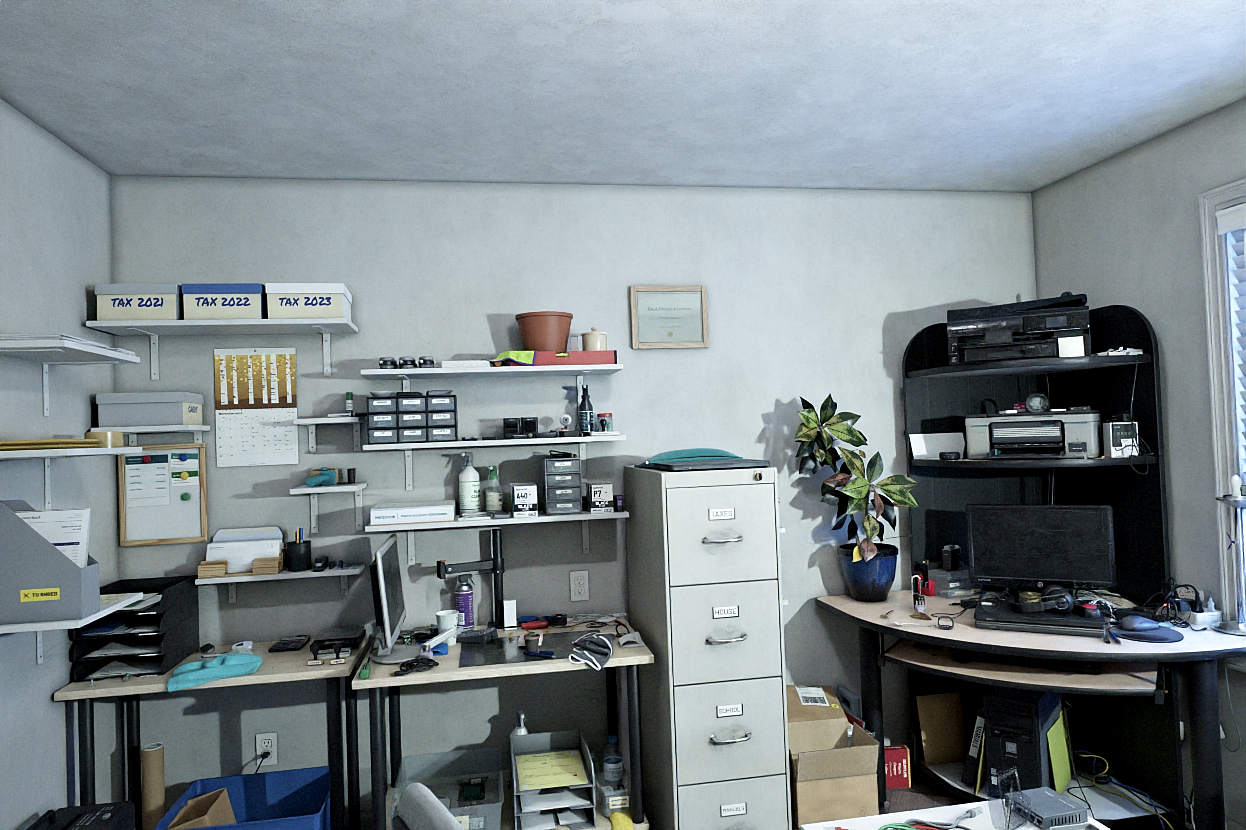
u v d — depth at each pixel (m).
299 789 2.827
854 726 2.754
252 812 2.794
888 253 3.397
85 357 2.302
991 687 2.939
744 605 2.524
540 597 3.096
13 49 1.958
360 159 2.804
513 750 2.821
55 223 2.490
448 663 2.532
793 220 3.326
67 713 2.467
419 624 3.014
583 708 3.112
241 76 2.144
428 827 0.959
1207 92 2.490
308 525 2.956
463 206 3.091
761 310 3.290
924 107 2.526
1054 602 2.611
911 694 3.199
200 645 2.879
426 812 0.979
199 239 2.921
